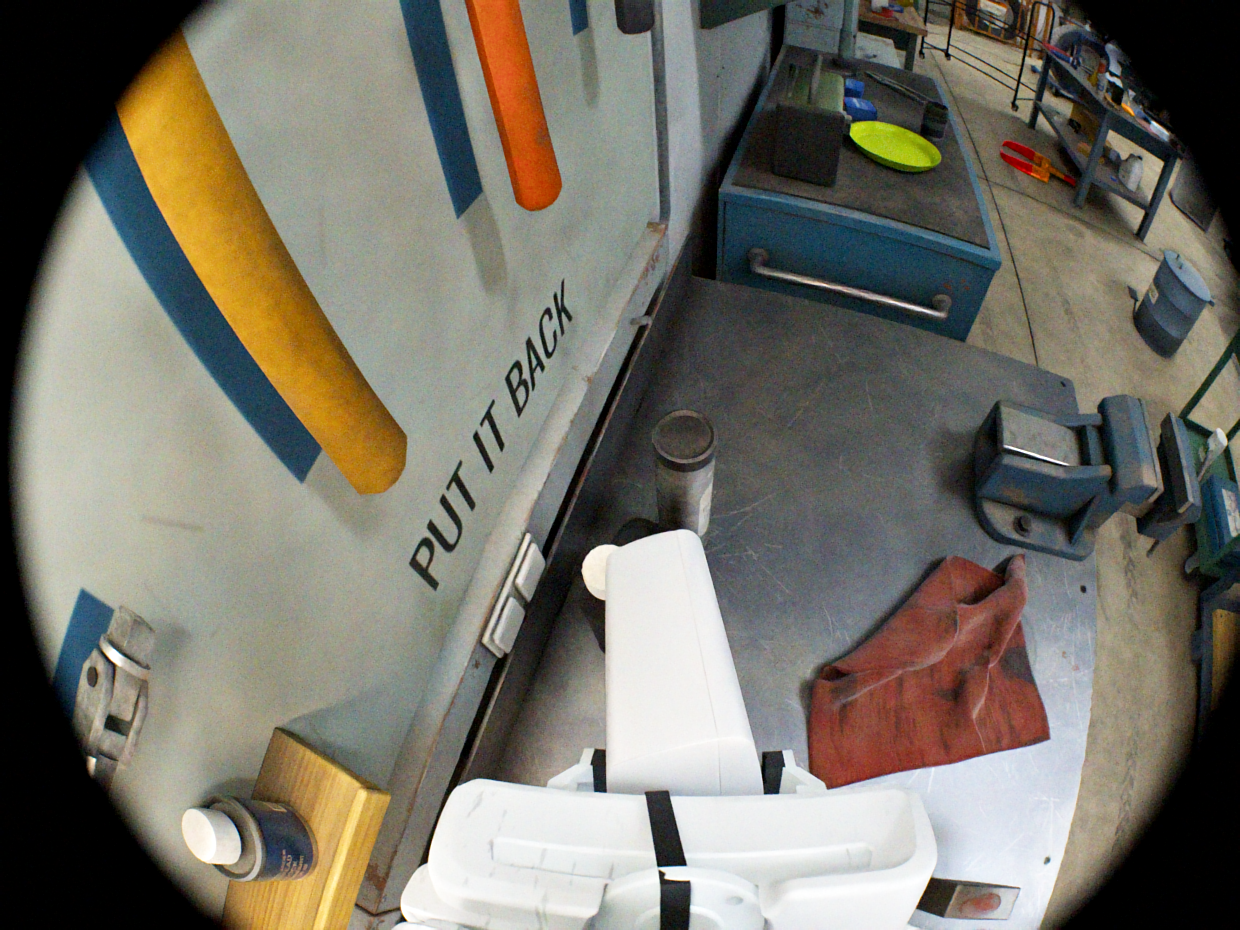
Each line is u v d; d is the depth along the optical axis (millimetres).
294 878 184
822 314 886
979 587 626
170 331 154
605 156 518
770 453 753
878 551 668
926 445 745
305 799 221
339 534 289
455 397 383
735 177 946
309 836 204
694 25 746
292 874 180
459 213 325
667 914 146
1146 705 1179
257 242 135
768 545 684
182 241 115
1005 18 4891
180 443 171
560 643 634
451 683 443
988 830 460
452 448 395
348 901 196
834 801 198
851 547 674
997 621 560
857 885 139
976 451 704
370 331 279
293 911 182
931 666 581
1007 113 3532
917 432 757
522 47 230
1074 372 1939
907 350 839
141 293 135
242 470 210
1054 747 498
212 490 193
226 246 125
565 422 579
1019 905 388
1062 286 2241
